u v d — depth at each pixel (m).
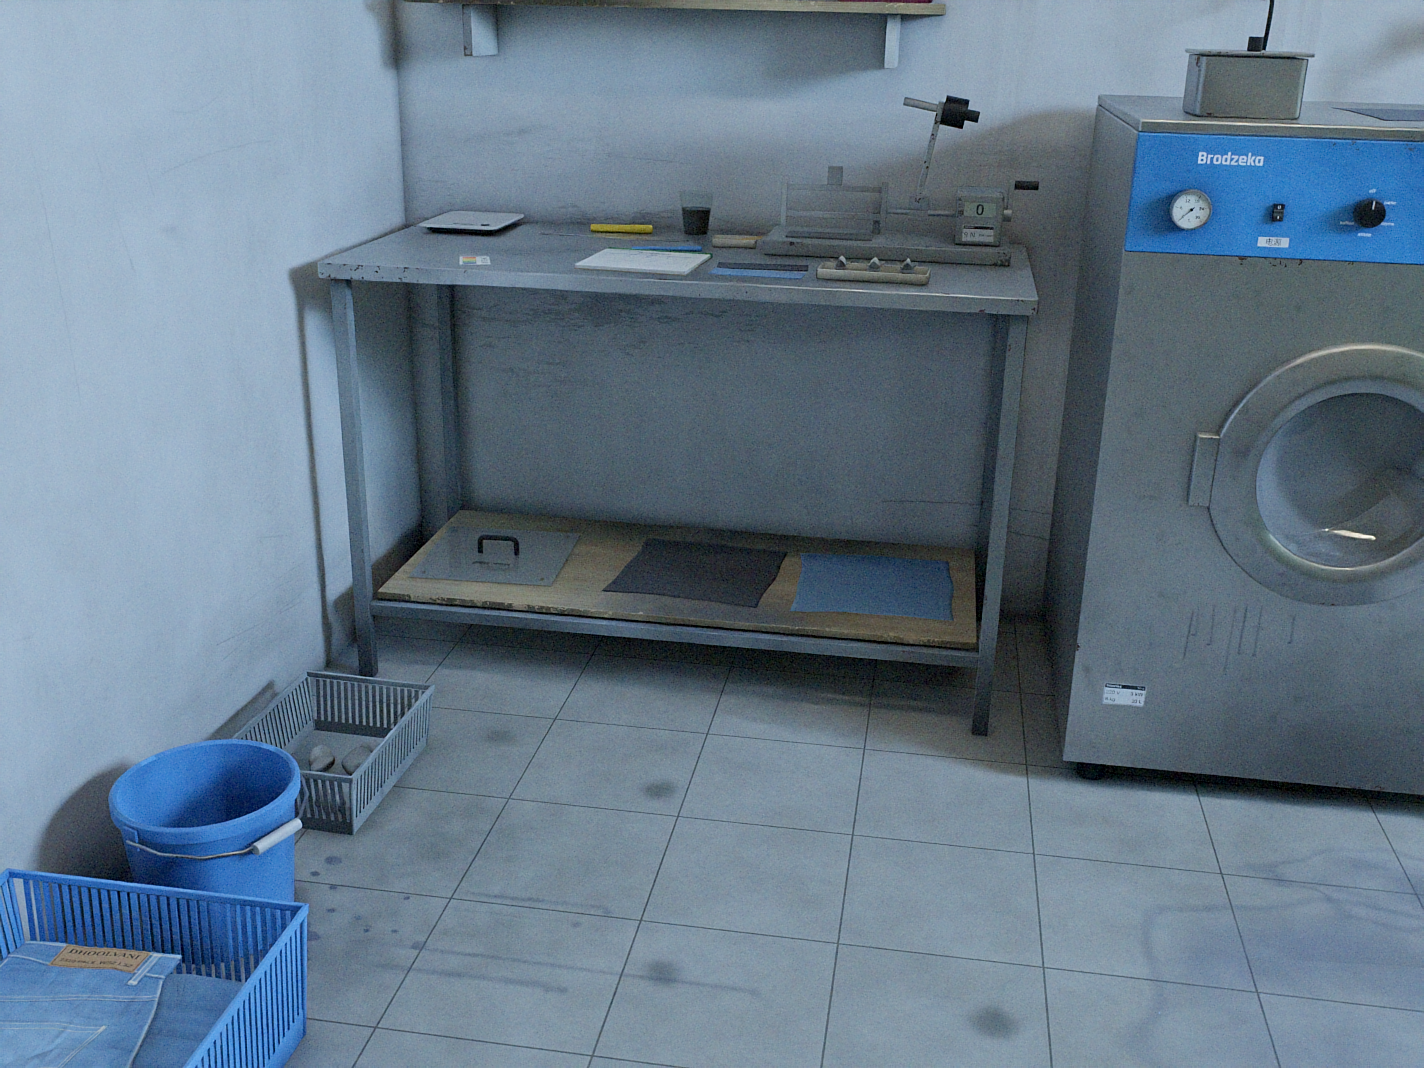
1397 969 2.069
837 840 2.358
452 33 3.013
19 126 1.838
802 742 2.672
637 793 2.485
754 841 2.349
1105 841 2.374
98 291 2.038
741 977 2.018
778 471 3.232
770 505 3.263
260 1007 1.880
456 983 1.991
